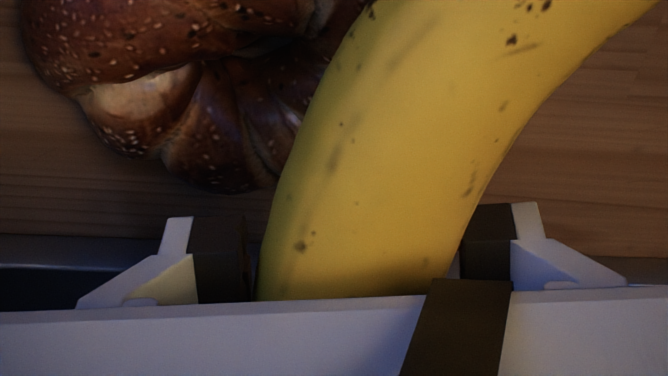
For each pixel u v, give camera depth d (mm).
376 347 191
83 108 361
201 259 239
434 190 221
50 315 205
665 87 412
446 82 212
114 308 207
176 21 325
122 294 224
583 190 439
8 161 394
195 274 240
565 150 425
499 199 436
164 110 349
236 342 195
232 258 239
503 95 215
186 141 360
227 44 336
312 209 226
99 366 191
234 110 362
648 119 421
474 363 173
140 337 197
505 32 209
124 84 346
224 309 204
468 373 170
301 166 228
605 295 201
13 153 392
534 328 193
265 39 376
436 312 193
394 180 219
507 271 239
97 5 323
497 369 171
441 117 214
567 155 427
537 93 218
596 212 447
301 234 228
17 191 402
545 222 447
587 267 224
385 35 214
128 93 347
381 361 188
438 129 215
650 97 414
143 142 357
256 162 370
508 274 239
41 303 434
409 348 179
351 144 219
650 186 442
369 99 216
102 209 413
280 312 201
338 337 194
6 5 356
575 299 200
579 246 458
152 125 352
